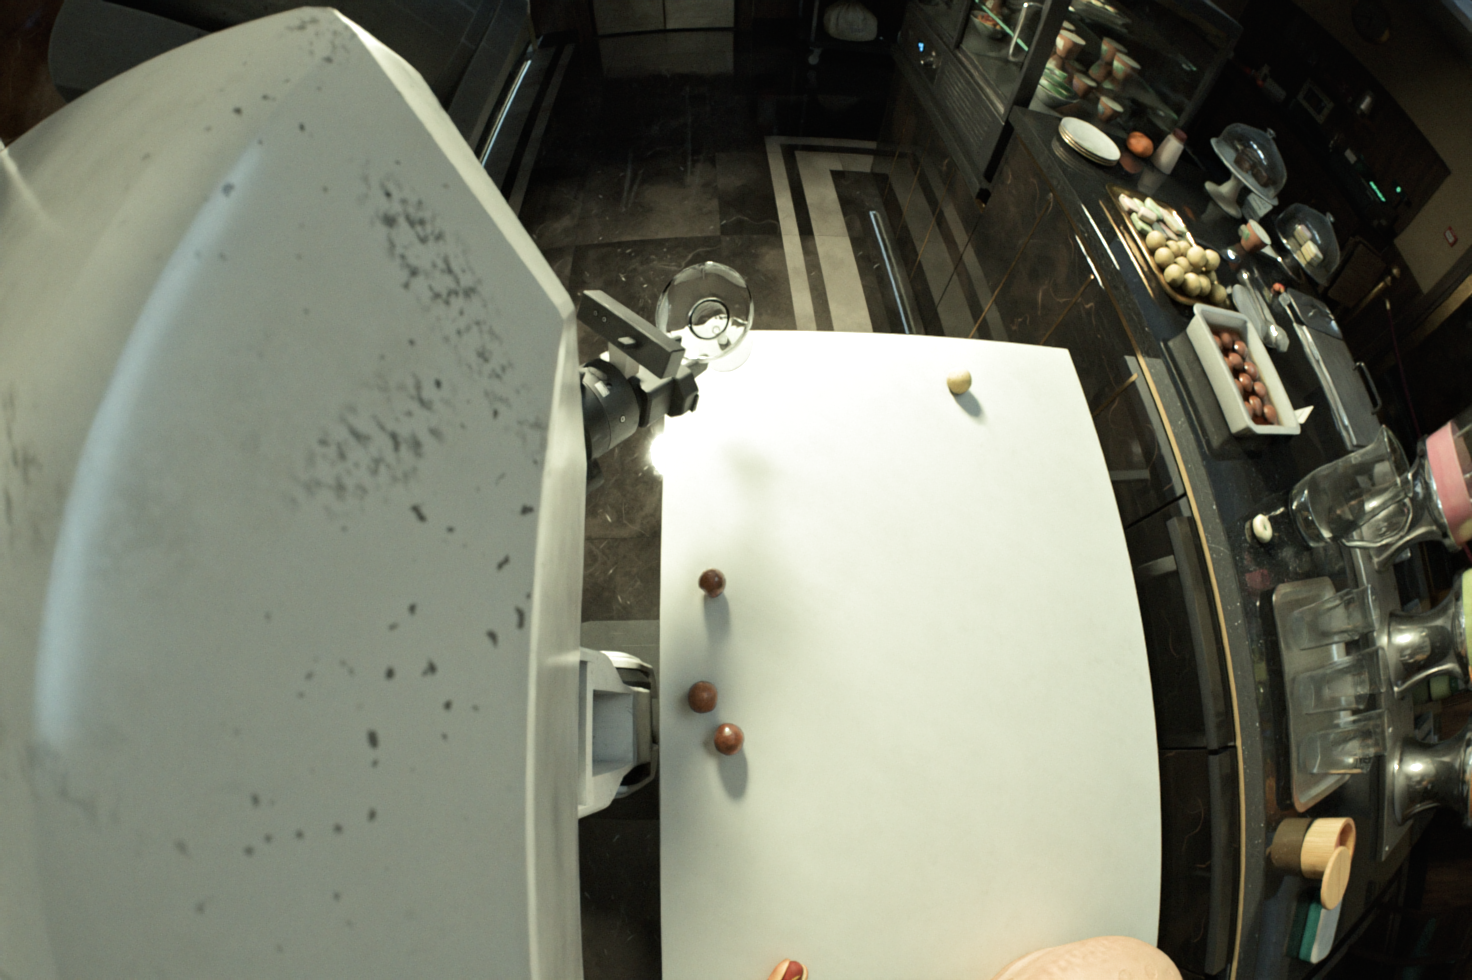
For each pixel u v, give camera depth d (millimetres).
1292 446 563
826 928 511
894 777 572
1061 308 884
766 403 749
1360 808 343
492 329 63
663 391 527
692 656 627
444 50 113
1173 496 635
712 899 526
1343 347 650
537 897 53
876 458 717
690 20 2600
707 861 543
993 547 670
